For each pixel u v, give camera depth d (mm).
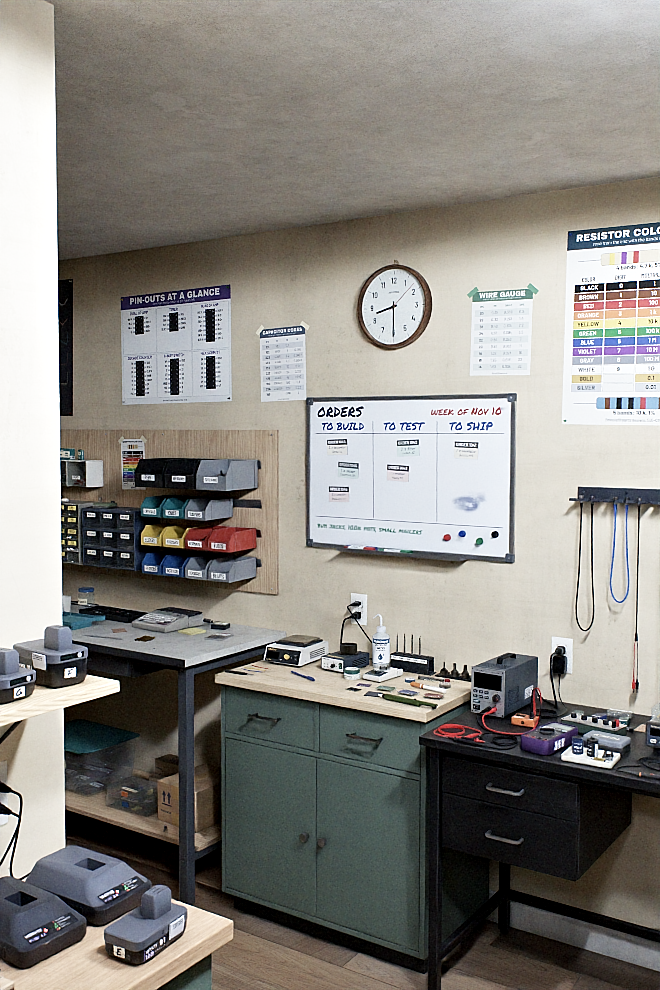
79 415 4423
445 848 3092
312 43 1959
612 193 3047
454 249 3355
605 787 2802
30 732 1801
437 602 3457
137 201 3306
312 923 3279
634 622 3073
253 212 3467
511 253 3241
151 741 4270
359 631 3644
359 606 3631
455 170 2905
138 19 1847
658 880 3070
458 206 3339
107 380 4314
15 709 1529
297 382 3745
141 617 3903
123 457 4263
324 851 3188
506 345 3266
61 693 1624
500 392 3286
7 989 1326
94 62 2063
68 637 1677
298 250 3714
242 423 3905
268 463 3827
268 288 3801
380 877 3073
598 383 3099
